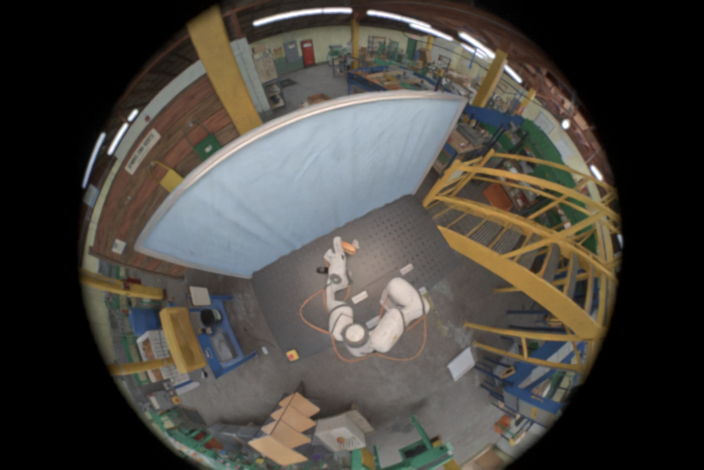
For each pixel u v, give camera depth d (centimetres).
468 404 123.2
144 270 97.5
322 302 108.5
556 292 39.7
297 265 116.2
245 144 30.9
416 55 457.8
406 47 447.9
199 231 46.8
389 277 108.9
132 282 92.3
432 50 451.6
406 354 163.2
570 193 21.5
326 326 103.5
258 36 195.8
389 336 55.2
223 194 42.7
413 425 122.1
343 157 60.1
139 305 153.0
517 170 159.8
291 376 153.7
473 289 184.4
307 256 118.2
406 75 208.7
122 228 43.6
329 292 85.7
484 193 229.9
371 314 105.9
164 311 69.2
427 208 198.7
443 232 151.1
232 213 52.4
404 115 49.7
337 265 85.0
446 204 218.9
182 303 97.7
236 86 50.9
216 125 69.6
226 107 59.6
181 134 53.0
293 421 93.1
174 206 30.4
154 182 58.6
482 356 151.4
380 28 306.7
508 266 83.7
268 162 43.7
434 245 120.2
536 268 186.9
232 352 131.7
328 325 103.7
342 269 84.6
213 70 30.4
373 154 65.5
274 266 115.8
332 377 155.2
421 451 62.8
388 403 140.6
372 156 66.5
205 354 87.5
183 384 56.4
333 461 62.5
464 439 85.5
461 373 146.8
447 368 152.3
